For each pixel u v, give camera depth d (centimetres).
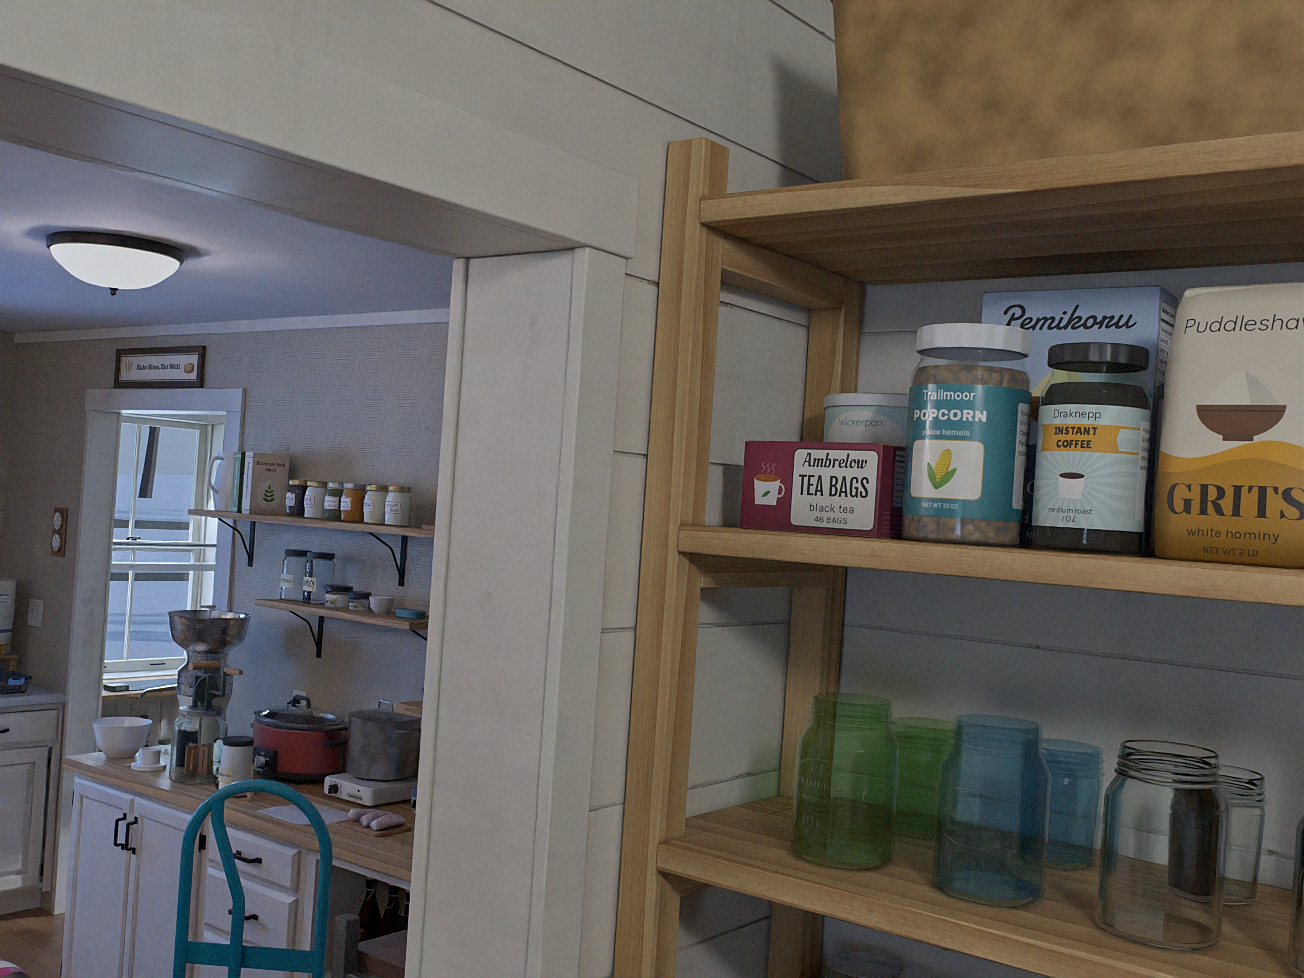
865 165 103.2
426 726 110.1
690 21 113.6
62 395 567.3
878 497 104.4
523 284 106.5
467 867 107.0
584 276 102.1
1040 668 120.1
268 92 78.1
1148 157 86.8
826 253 117.8
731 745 123.7
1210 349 90.2
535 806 102.9
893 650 129.1
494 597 106.7
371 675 439.1
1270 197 89.1
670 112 112.2
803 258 120.7
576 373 102.1
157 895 405.6
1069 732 118.2
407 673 428.7
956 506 98.1
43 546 570.6
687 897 119.1
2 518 591.2
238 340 493.0
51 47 67.6
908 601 128.4
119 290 433.2
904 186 97.5
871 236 109.6
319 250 336.1
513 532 105.8
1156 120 89.7
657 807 108.5
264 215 296.7
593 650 104.8
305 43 82.2
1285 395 86.8
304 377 468.3
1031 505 112.6
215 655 450.5
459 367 110.3
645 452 111.3
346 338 455.5
